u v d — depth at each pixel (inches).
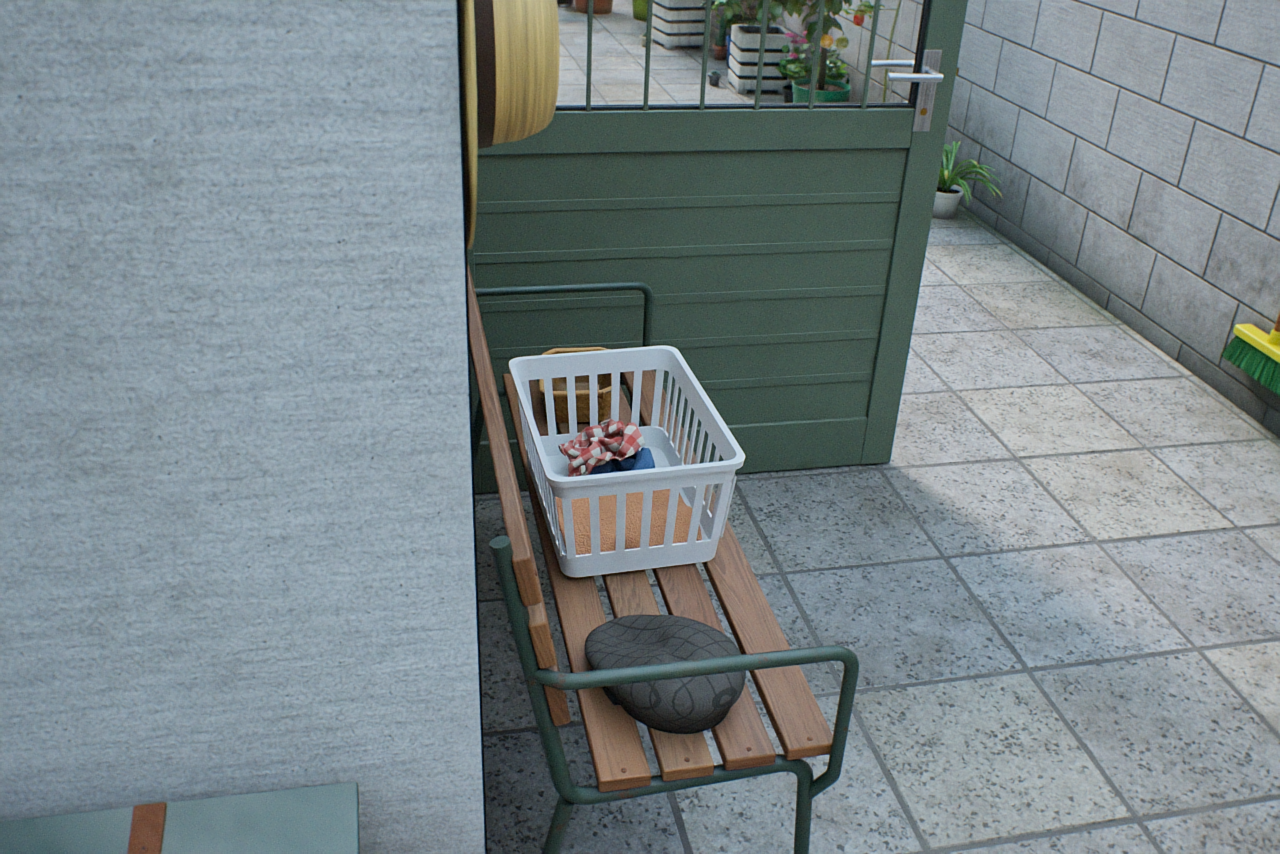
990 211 188.89
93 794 44.41
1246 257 132.22
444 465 40.47
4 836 41.64
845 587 101.31
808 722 62.00
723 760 60.24
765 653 55.99
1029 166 176.34
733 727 61.72
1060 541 108.86
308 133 34.03
